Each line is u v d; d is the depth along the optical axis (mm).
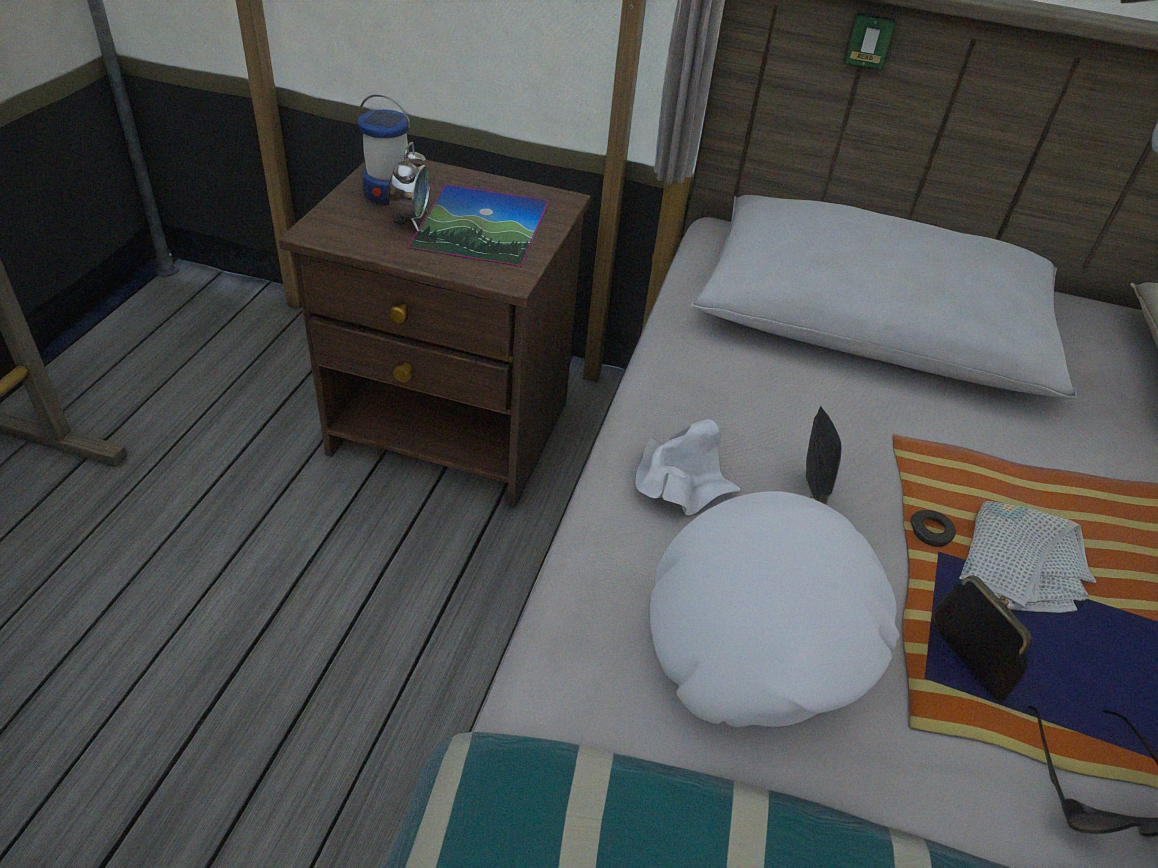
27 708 1521
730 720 903
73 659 1595
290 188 2249
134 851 1367
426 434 1970
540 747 890
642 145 1906
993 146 1609
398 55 1935
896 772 957
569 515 1211
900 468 1304
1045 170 1610
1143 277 1681
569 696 991
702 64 1564
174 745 1495
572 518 1199
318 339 1765
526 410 1816
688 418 1351
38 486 1883
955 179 1664
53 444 1952
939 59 1544
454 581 1790
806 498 1011
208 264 2519
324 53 1974
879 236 1526
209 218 2384
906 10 1511
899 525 1224
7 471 1906
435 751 957
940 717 1006
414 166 1605
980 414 1415
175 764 1471
